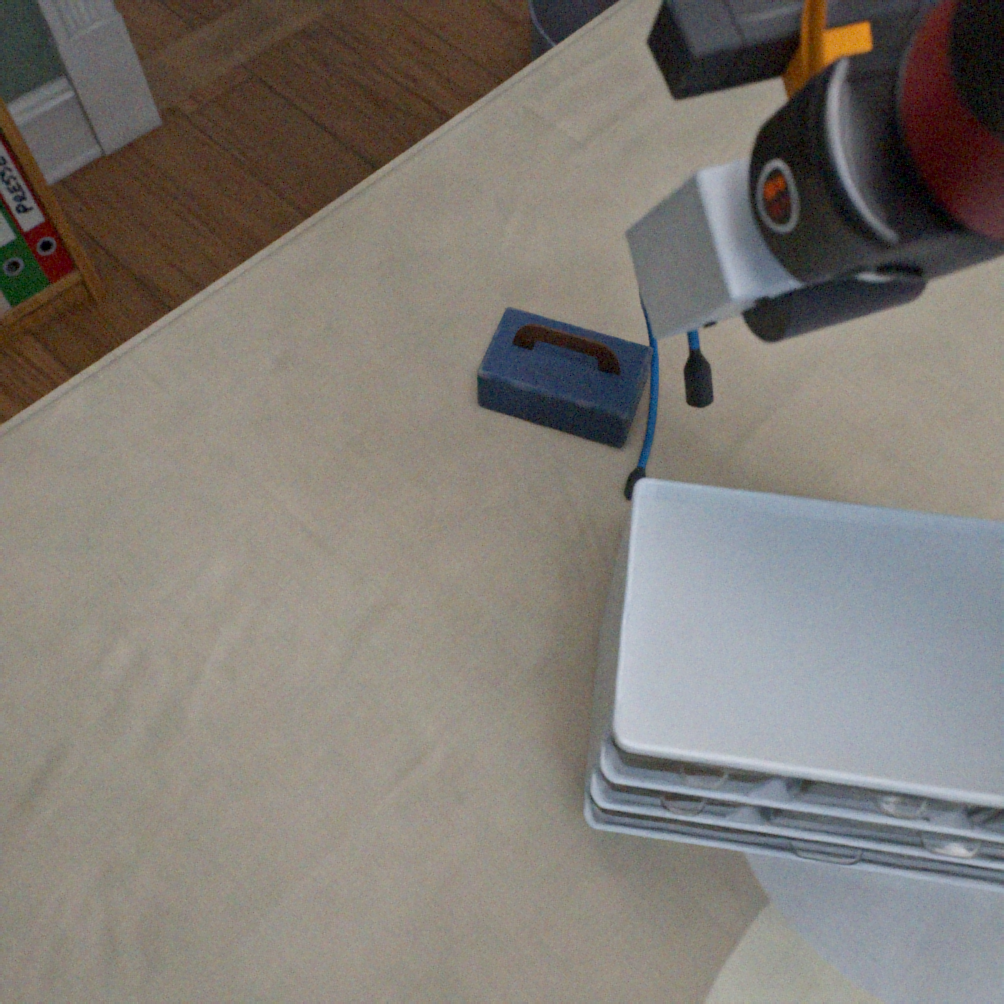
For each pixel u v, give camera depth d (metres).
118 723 0.660
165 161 2.063
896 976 0.596
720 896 0.615
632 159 0.915
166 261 1.937
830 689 0.486
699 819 0.571
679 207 0.394
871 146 0.309
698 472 0.758
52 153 1.992
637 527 0.526
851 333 0.823
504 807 0.637
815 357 0.811
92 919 0.604
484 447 0.766
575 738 0.659
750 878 0.620
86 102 1.961
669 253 0.412
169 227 1.978
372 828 0.630
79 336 1.848
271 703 0.668
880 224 0.311
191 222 1.986
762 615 0.504
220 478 0.749
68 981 0.589
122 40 1.936
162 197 2.016
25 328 1.836
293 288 0.837
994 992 0.594
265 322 0.820
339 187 2.038
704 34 0.371
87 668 0.678
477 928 0.604
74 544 0.722
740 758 0.460
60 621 0.693
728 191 0.378
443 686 0.674
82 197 2.011
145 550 0.720
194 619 0.695
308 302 0.831
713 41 0.370
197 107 2.139
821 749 0.472
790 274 0.357
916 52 0.307
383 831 0.629
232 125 2.116
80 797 0.638
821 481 0.756
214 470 0.752
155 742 0.654
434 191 0.893
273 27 2.264
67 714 0.663
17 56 1.846
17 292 1.748
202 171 2.052
